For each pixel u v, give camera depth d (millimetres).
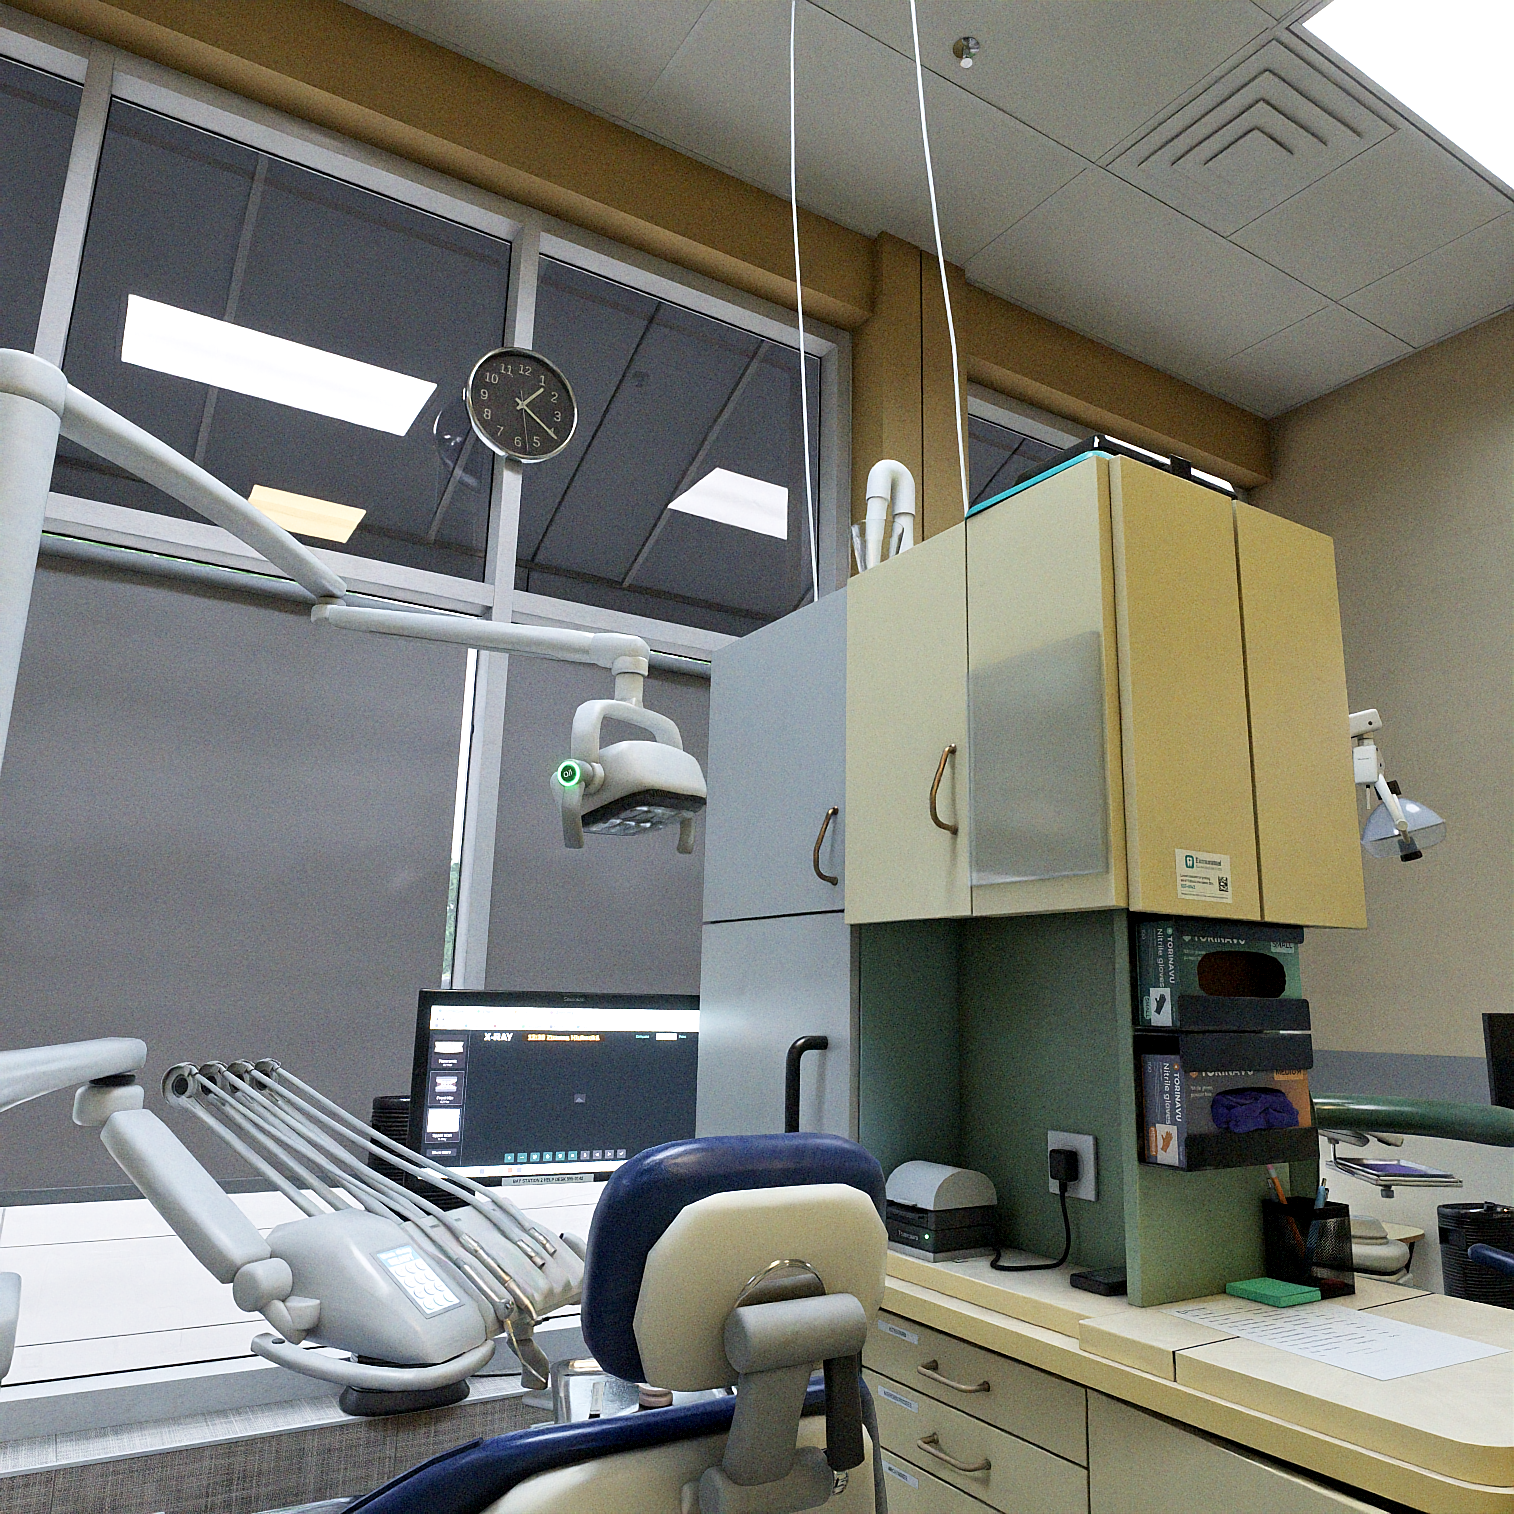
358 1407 2306
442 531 4182
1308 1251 1382
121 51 2661
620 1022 2053
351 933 2665
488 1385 2507
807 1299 568
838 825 1775
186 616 2589
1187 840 1329
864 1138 1660
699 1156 584
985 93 3107
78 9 2554
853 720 1751
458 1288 1427
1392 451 4301
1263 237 3661
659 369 3830
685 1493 566
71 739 2426
